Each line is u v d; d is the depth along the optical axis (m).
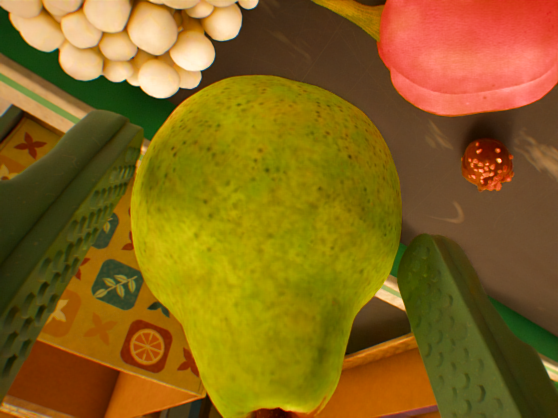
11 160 0.374
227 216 0.079
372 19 0.169
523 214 0.316
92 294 0.373
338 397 0.859
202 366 0.080
